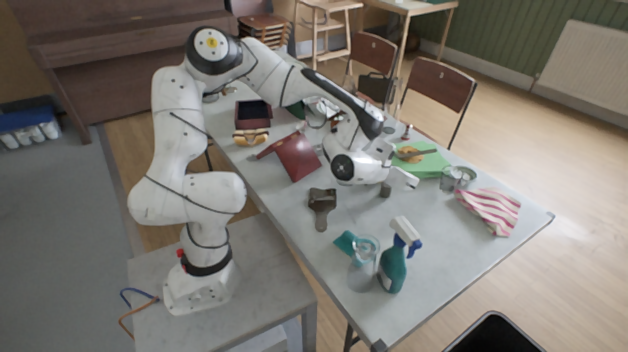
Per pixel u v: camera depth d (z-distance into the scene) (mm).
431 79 1810
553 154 2524
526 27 3191
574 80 2945
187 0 2608
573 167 2400
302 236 941
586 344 1431
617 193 2186
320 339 1440
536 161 2453
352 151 848
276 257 1012
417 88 1898
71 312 1526
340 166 796
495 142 2646
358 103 799
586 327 1489
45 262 1737
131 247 1814
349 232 895
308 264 886
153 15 2537
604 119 2926
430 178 1144
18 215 1995
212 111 1500
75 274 1682
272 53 780
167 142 680
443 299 794
